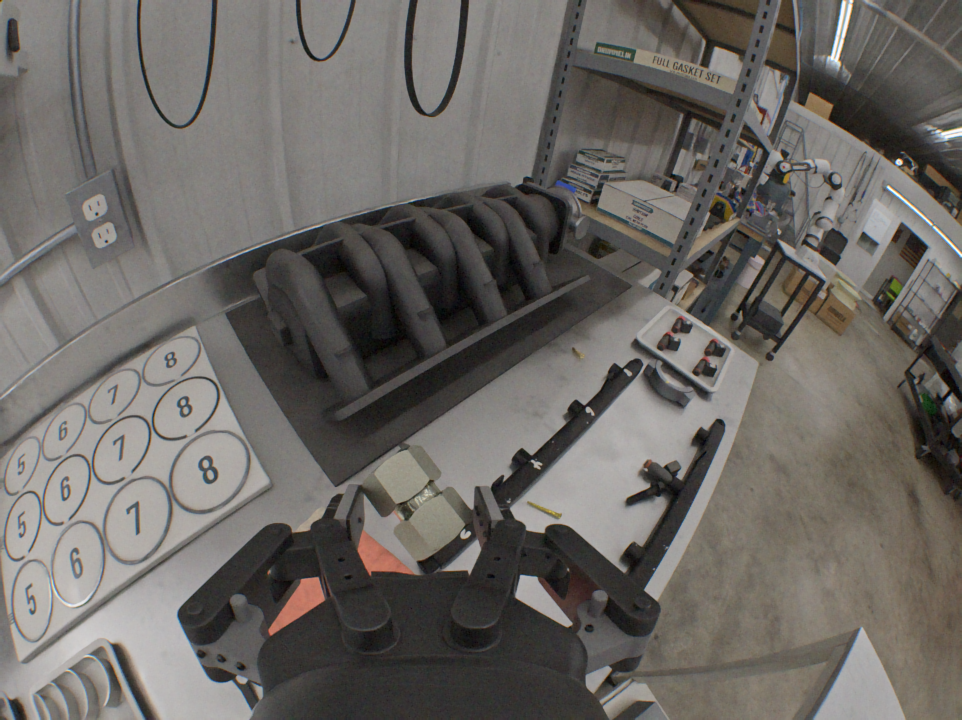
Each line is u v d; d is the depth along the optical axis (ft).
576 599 0.355
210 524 0.945
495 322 1.508
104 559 0.714
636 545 1.088
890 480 5.523
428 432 1.365
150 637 0.649
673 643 3.342
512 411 1.493
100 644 0.522
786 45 2.049
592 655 0.255
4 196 0.395
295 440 1.246
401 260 1.308
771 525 4.540
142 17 0.450
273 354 1.498
